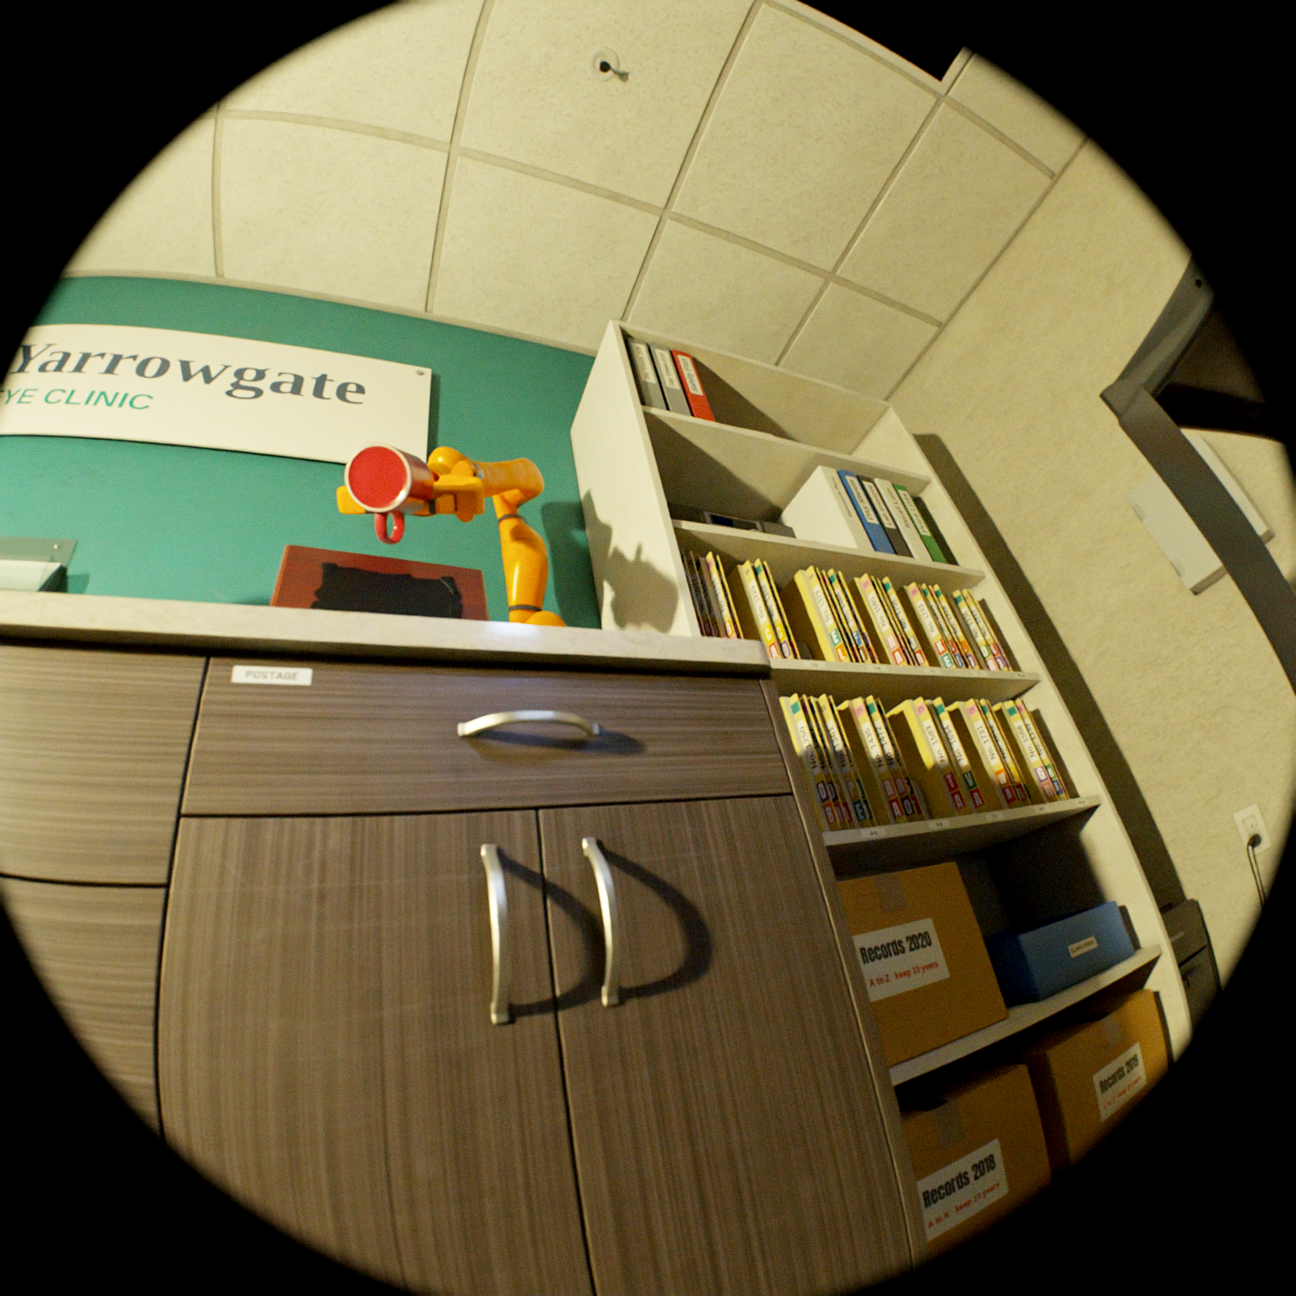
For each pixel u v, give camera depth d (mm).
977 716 1170
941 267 1855
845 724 1082
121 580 1008
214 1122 300
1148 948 998
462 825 460
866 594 1266
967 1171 665
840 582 1240
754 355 2074
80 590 966
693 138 1450
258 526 1177
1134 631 1453
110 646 425
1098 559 1552
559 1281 316
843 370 2182
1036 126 1435
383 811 444
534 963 425
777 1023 462
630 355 1419
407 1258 296
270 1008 349
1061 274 1627
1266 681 1136
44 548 973
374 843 429
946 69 1307
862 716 1059
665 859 506
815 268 1823
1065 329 1630
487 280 1698
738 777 578
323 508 1260
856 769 967
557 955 434
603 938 452
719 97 1365
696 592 1075
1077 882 1185
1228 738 1215
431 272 1650
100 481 1088
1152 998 938
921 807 1075
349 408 1415
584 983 430
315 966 372
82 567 988
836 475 1471
